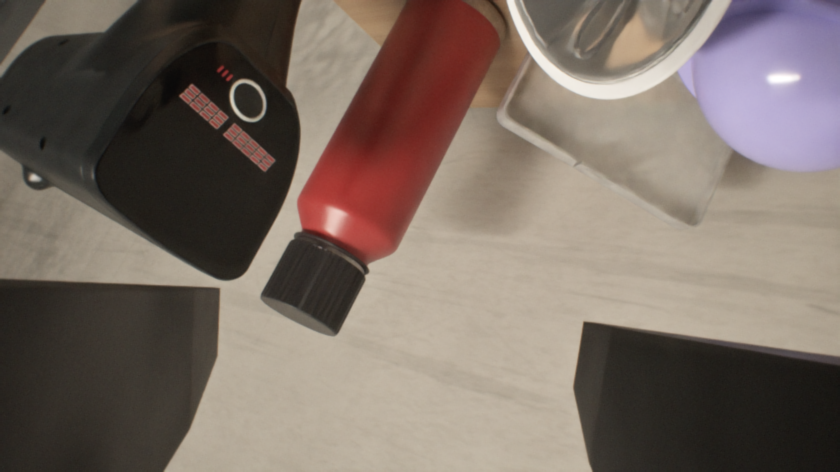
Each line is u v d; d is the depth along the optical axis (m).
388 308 0.706
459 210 0.715
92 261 1.114
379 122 0.550
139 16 0.406
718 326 0.513
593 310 0.576
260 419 0.734
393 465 0.614
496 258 0.658
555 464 0.533
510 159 0.708
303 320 0.548
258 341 0.795
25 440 0.072
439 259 0.698
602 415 0.109
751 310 0.505
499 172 0.708
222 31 0.399
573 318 0.583
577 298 0.590
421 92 0.559
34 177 0.457
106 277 1.064
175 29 0.399
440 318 0.662
